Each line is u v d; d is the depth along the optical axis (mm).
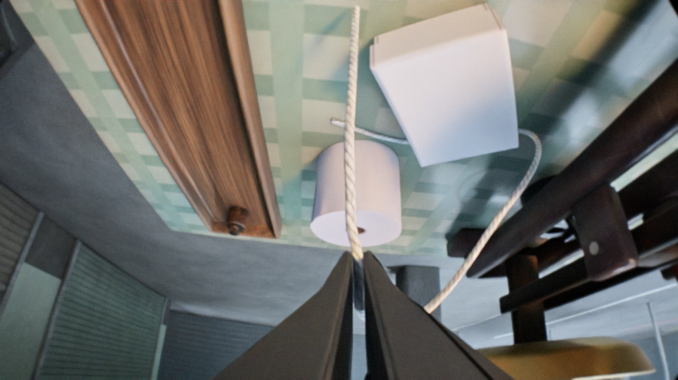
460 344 54
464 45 135
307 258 2927
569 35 146
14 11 818
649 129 138
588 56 154
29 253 2510
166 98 206
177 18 153
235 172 281
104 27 147
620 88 168
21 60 1072
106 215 2496
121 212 2404
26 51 1034
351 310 91
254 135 215
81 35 164
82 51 174
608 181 174
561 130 210
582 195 193
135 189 2038
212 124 228
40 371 2542
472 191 292
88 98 213
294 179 296
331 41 171
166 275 4126
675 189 177
